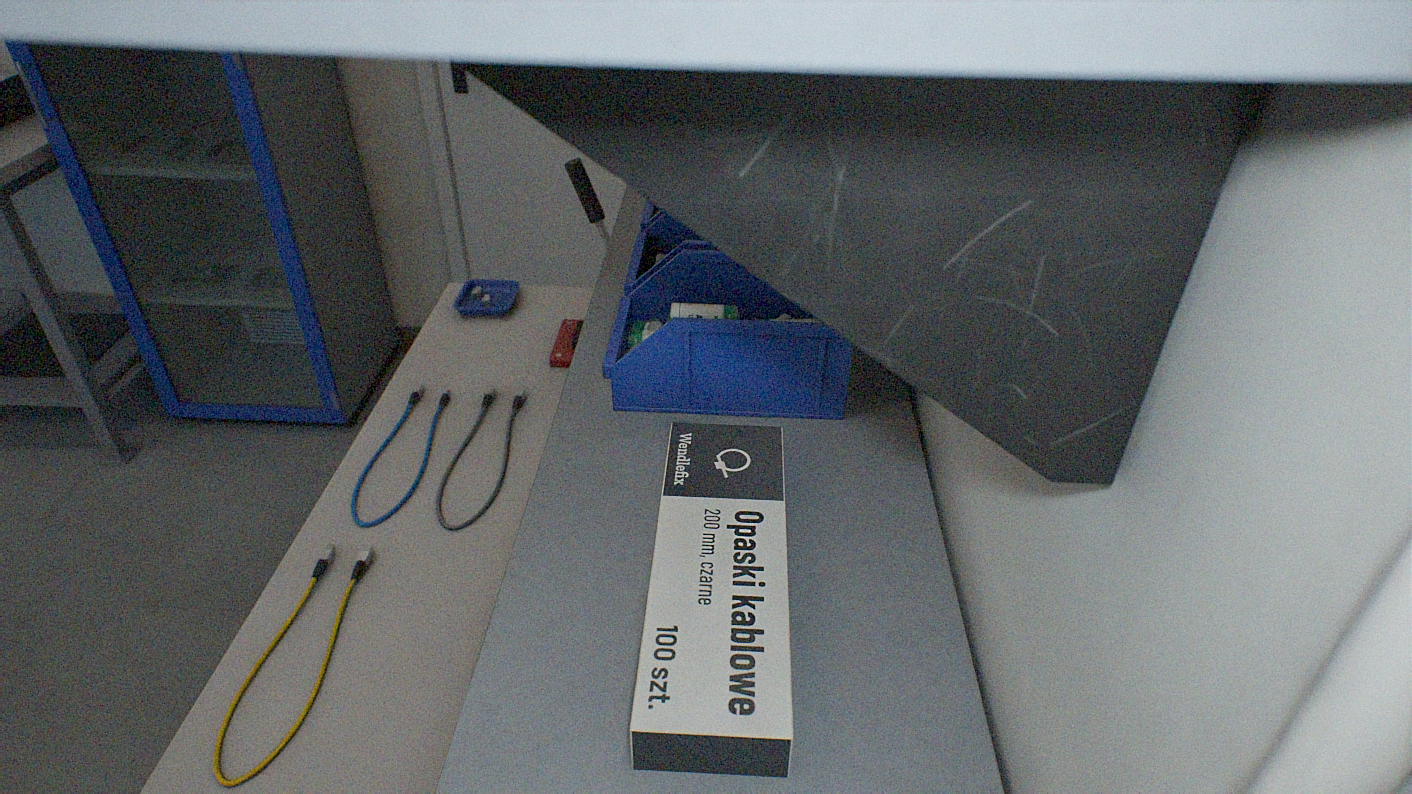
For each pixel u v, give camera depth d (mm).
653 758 396
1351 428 192
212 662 2146
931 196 242
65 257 3116
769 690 402
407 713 1001
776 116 231
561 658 451
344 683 1032
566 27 133
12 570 2378
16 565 2392
